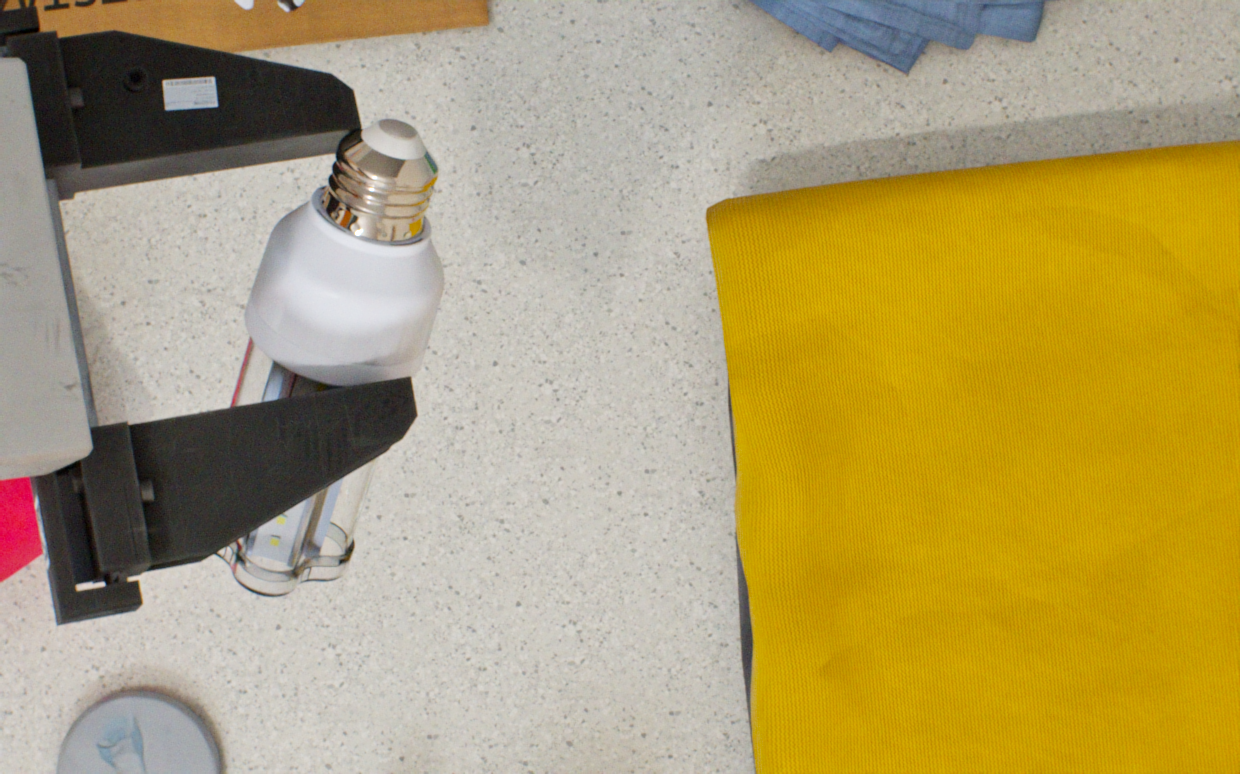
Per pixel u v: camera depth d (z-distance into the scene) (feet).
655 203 2.926
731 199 2.790
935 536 2.738
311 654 2.878
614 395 2.904
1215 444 2.754
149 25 2.942
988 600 2.734
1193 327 2.777
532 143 2.935
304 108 2.067
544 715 2.867
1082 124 2.930
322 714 2.870
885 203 2.744
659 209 2.926
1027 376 2.761
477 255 2.923
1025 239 2.752
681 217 2.924
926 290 2.753
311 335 2.069
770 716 2.693
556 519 2.890
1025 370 2.763
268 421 2.017
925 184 2.753
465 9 2.939
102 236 2.931
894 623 2.729
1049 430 2.754
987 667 2.728
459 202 2.929
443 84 2.944
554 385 2.906
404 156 2.046
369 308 2.058
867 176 2.927
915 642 2.727
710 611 2.877
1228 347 2.764
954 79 2.937
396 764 2.864
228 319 2.919
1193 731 2.717
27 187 1.793
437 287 2.106
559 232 2.924
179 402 2.909
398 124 2.065
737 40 2.945
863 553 2.743
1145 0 2.944
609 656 2.873
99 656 2.880
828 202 2.752
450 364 2.910
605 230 2.924
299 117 2.064
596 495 2.892
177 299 2.922
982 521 2.739
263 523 2.075
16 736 2.872
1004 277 2.761
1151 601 2.744
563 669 2.873
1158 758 2.712
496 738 2.865
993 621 2.733
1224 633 2.722
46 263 1.789
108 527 1.950
